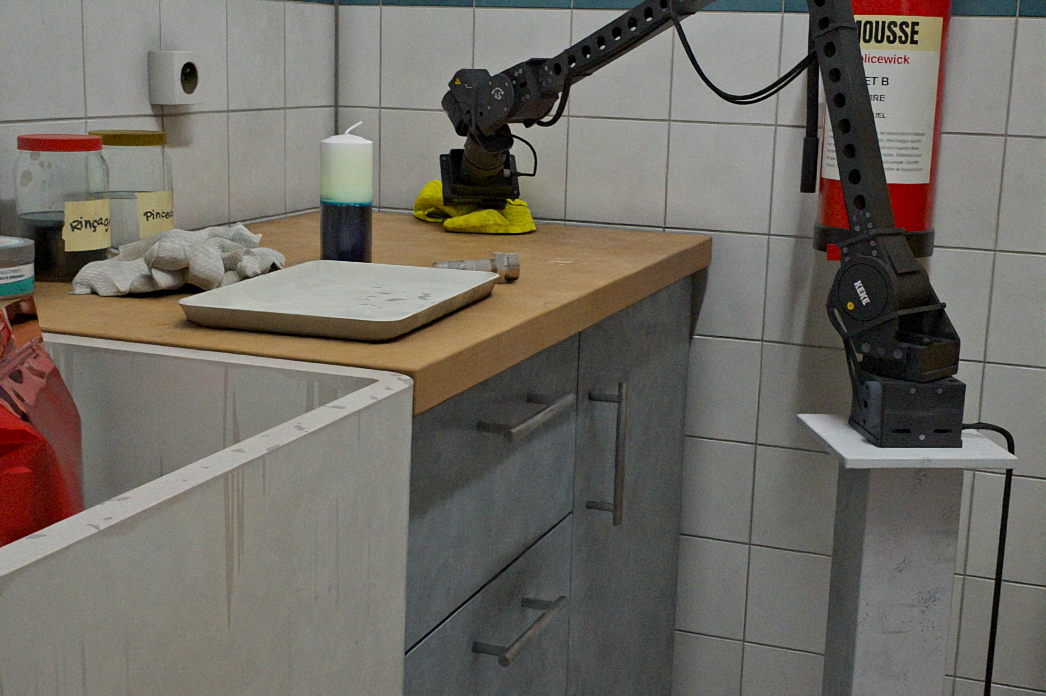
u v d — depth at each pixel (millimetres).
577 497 1643
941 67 1786
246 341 1217
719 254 2051
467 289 1380
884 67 1763
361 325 1218
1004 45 1869
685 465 2126
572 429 1601
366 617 1071
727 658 2157
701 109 2023
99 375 1207
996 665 2017
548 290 1524
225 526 870
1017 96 1874
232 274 1469
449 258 1737
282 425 967
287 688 967
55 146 1459
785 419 2060
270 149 2054
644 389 1865
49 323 1270
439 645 1301
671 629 2137
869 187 1503
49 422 1091
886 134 1777
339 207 1575
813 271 2008
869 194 1504
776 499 2086
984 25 1873
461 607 1345
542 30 2083
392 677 1128
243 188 1997
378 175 2217
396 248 1811
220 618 876
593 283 1579
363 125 2210
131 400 1199
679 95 2030
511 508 1442
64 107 1631
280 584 942
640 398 1851
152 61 1765
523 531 1482
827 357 2023
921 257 1954
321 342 1222
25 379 1098
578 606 1688
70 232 1475
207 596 860
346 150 1562
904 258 1498
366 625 1073
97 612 759
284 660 959
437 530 1271
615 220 2096
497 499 1403
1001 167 1898
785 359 2045
